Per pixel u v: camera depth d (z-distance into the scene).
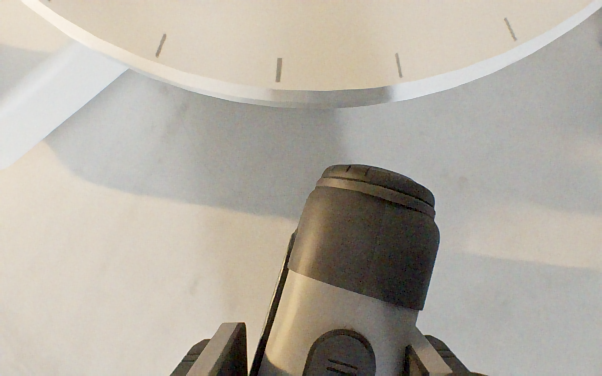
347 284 0.088
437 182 0.167
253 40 0.114
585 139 0.168
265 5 0.114
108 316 0.164
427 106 0.168
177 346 0.164
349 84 0.114
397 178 0.093
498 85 0.168
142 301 0.165
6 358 0.164
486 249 0.166
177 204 0.166
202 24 0.114
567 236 0.166
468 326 0.165
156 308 0.165
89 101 0.167
